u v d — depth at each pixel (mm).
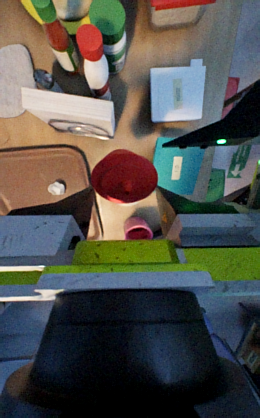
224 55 327
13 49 297
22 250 60
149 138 387
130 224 413
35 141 374
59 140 376
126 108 357
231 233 78
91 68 231
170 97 315
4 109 339
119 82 335
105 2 219
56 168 400
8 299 62
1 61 306
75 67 301
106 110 252
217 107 367
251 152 1121
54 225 71
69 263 57
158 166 355
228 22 306
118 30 232
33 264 56
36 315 1749
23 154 371
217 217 77
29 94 237
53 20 210
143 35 306
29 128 361
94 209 437
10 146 375
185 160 353
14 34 294
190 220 75
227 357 963
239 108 90
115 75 330
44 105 244
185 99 319
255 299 1882
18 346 1989
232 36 315
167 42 313
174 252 50
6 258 58
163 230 107
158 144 335
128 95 346
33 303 1660
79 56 313
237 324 2097
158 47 315
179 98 317
